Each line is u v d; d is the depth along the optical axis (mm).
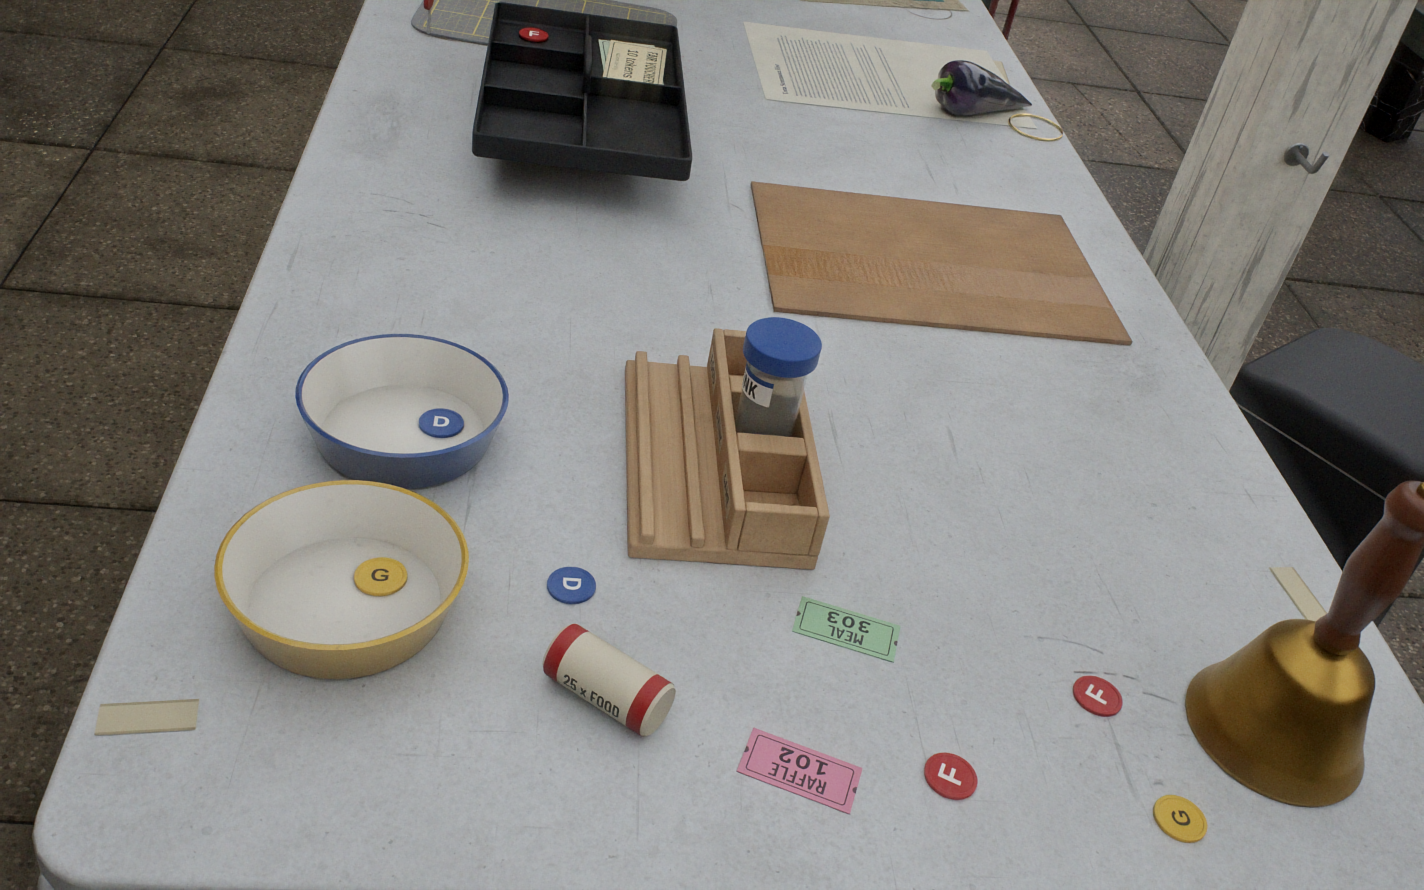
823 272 1052
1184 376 1021
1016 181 1260
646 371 875
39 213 2275
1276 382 1320
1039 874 631
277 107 2730
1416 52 3260
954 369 976
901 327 1012
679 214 1099
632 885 590
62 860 555
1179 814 671
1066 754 693
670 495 789
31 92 2614
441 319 919
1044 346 1024
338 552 717
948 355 991
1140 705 731
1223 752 702
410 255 978
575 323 943
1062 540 835
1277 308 2743
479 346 900
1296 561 858
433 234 1008
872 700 701
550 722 654
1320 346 1402
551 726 652
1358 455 1266
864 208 1154
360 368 827
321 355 802
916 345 995
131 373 1972
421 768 621
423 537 719
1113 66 3773
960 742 688
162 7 3035
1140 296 1114
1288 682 678
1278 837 672
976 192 1227
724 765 650
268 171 2515
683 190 1135
